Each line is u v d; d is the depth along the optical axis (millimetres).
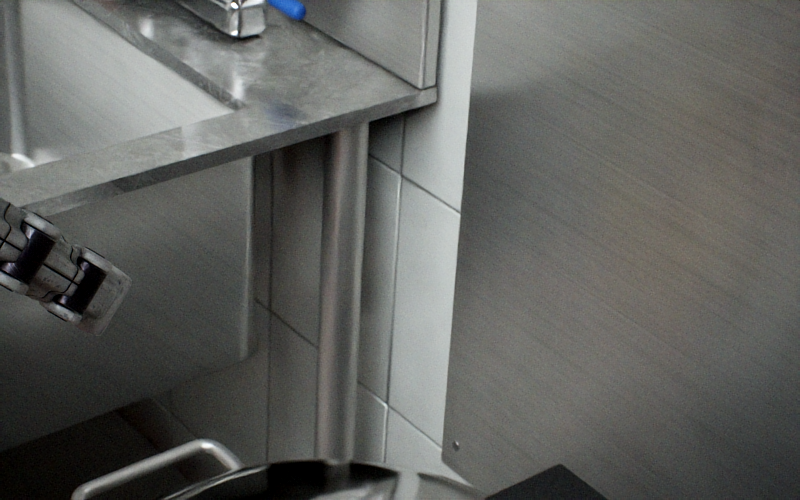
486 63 1432
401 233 1611
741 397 1302
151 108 1576
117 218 1386
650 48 1277
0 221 585
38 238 600
